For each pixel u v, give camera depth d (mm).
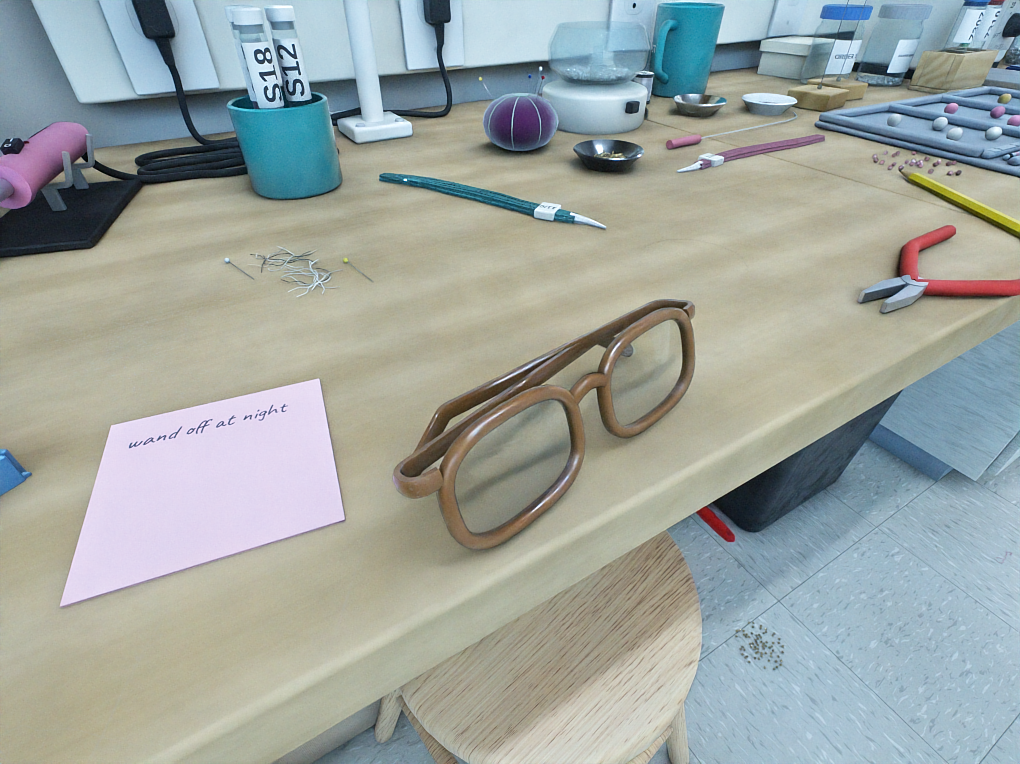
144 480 174
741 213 360
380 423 197
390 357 230
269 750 134
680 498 185
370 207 371
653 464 181
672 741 671
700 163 435
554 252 313
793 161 454
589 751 376
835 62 692
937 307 262
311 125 362
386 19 536
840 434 920
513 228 341
